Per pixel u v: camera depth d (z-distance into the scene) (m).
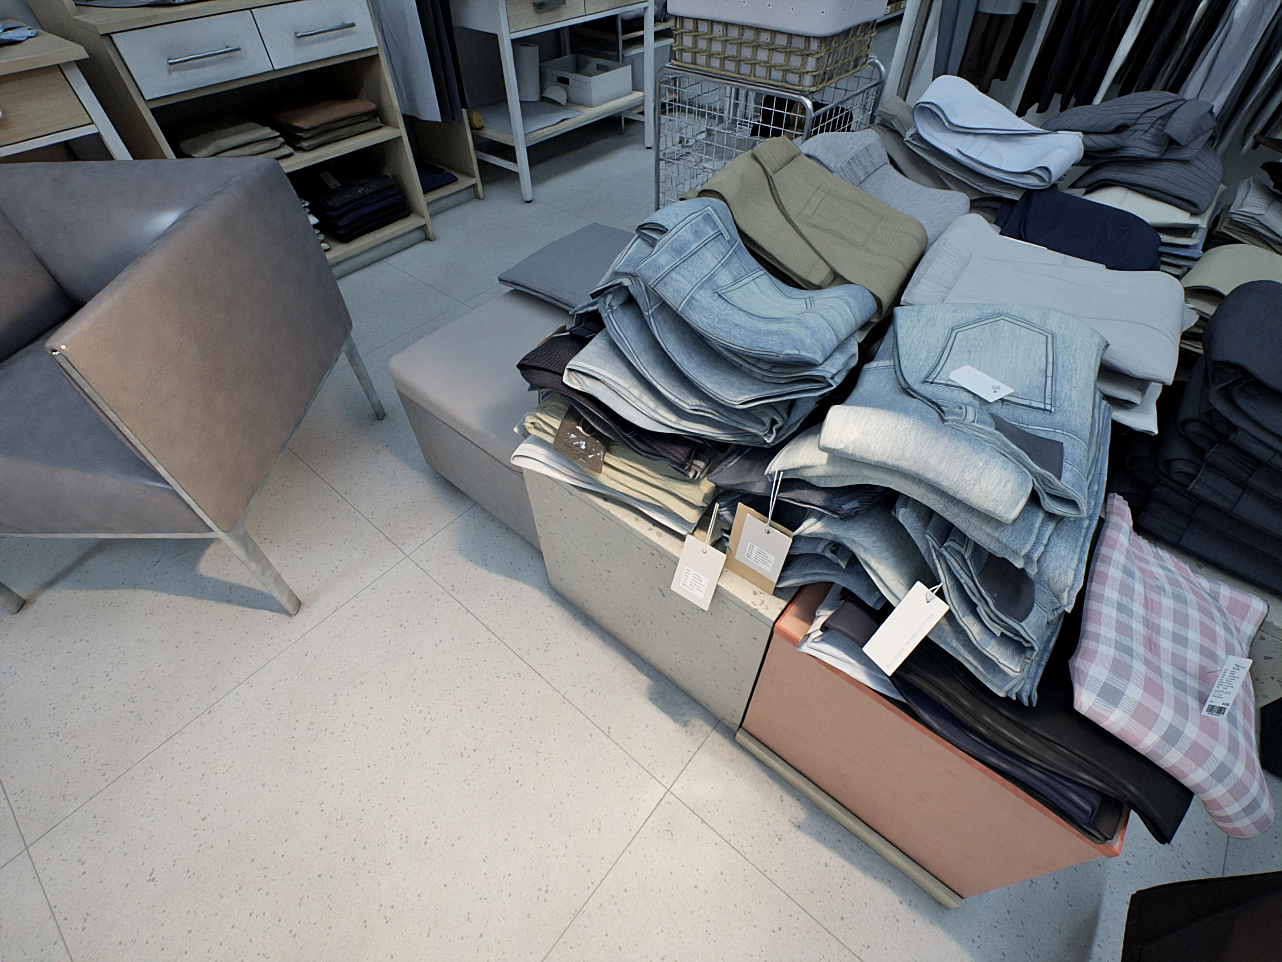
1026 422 0.603
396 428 1.694
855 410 0.570
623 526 0.902
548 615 1.281
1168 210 1.267
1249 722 0.616
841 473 0.612
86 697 1.164
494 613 1.286
